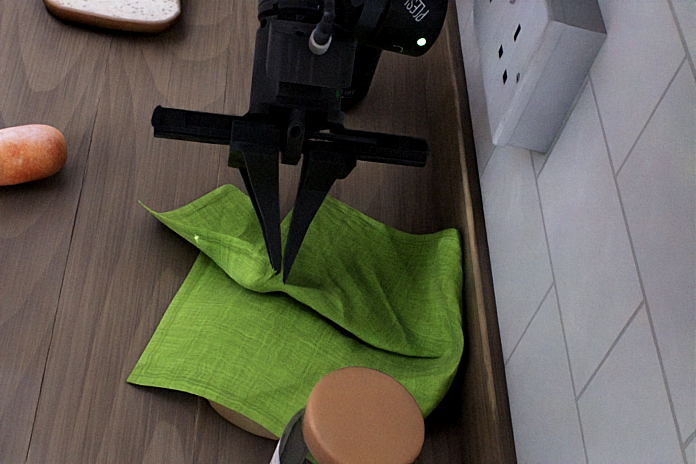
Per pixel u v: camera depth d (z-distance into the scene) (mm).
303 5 690
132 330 692
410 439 558
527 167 700
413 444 556
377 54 859
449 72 871
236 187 798
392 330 733
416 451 554
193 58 877
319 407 555
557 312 617
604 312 561
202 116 701
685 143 510
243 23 924
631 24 588
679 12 538
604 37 617
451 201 807
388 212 826
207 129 697
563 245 625
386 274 783
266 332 691
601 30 617
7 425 625
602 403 546
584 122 626
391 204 833
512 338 675
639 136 557
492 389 670
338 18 705
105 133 796
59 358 663
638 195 547
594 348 565
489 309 711
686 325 482
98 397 654
